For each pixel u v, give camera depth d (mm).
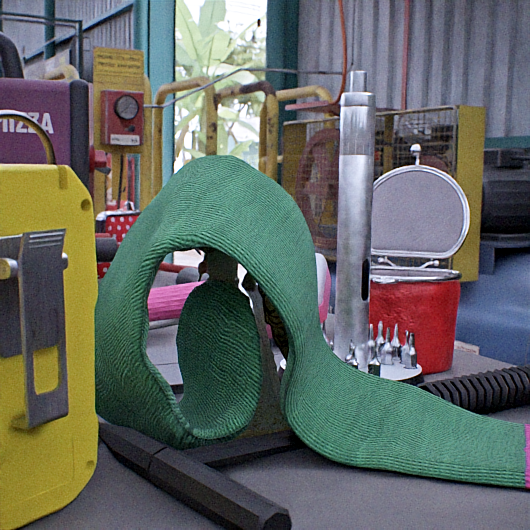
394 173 609
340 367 414
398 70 3694
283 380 358
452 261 2172
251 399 366
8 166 278
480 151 2178
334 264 2822
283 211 383
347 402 392
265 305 398
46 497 300
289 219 383
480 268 2253
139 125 3175
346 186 451
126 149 3234
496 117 3172
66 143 833
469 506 322
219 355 383
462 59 3331
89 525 298
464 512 316
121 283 367
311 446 361
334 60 4143
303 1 4386
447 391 420
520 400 457
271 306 397
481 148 2178
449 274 573
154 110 3939
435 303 532
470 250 2195
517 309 2063
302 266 374
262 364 403
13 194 279
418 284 527
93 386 315
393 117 2522
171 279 1019
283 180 2938
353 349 433
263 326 408
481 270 2250
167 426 347
